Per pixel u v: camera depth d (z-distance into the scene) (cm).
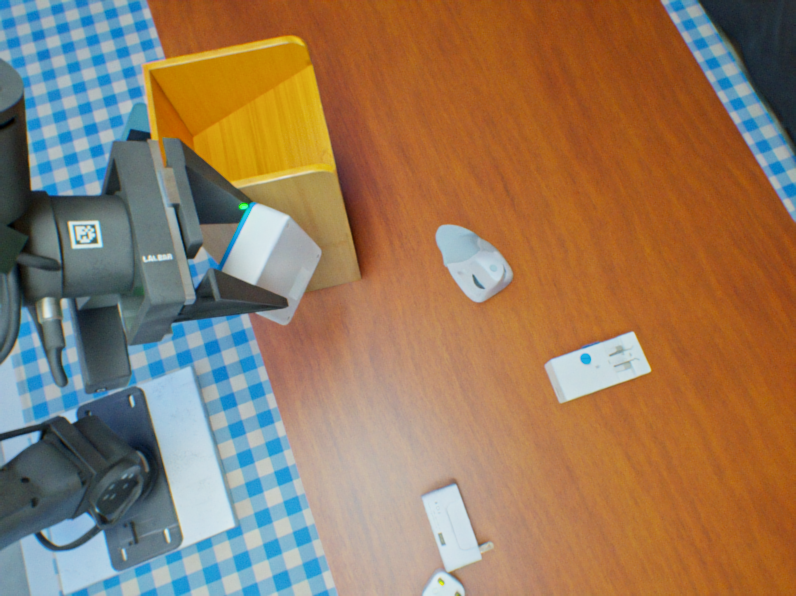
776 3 76.0
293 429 69.6
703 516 67.0
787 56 76.3
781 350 72.2
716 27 92.0
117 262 31.6
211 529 65.2
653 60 83.4
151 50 83.9
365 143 79.8
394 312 73.4
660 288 74.3
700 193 77.9
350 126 80.5
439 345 72.3
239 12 85.5
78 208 30.9
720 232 76.4
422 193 77.8
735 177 78.5
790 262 75.3
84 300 36.9
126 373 37.3
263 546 66.2
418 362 71.7
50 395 70.7
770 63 79.0
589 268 75.0
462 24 85.0
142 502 65.1
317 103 52.2
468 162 79.1
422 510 67.2
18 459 49.8
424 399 70.5
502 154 79.4
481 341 72.5
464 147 79.7
